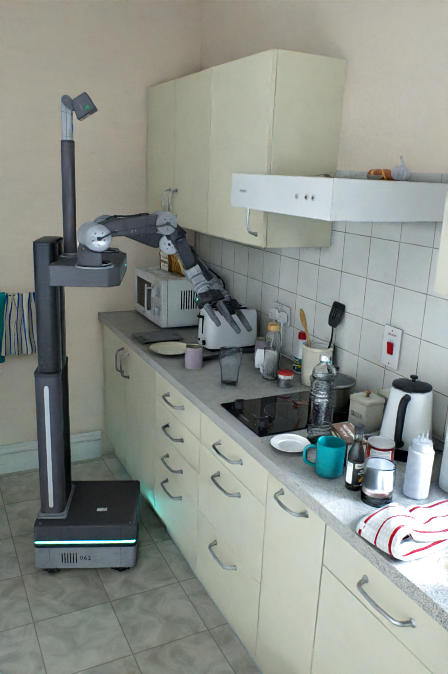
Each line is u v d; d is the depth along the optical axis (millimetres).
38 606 2376
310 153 2232
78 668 2088
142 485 2988
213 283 2611
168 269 3264
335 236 2339
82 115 2221
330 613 1562
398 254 2033
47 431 2457
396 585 1281
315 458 1765
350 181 1609
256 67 2168
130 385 3032
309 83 2155
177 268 3182
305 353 2352
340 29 2218
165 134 3017
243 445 1887
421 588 1218
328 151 2265
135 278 3408
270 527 1820
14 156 3008
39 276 2298
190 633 2274
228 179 2438
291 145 2187
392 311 2083
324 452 1632
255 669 2120
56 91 3018
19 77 2926
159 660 2140
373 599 1394
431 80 1848
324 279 2428
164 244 2548
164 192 3005
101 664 2111
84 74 3057
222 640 2247
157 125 3107
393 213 1704
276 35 2609
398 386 1764
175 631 2281
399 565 1289
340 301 2344
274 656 1865
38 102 2994
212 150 2549
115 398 3313
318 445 1647
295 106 2154
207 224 2654
